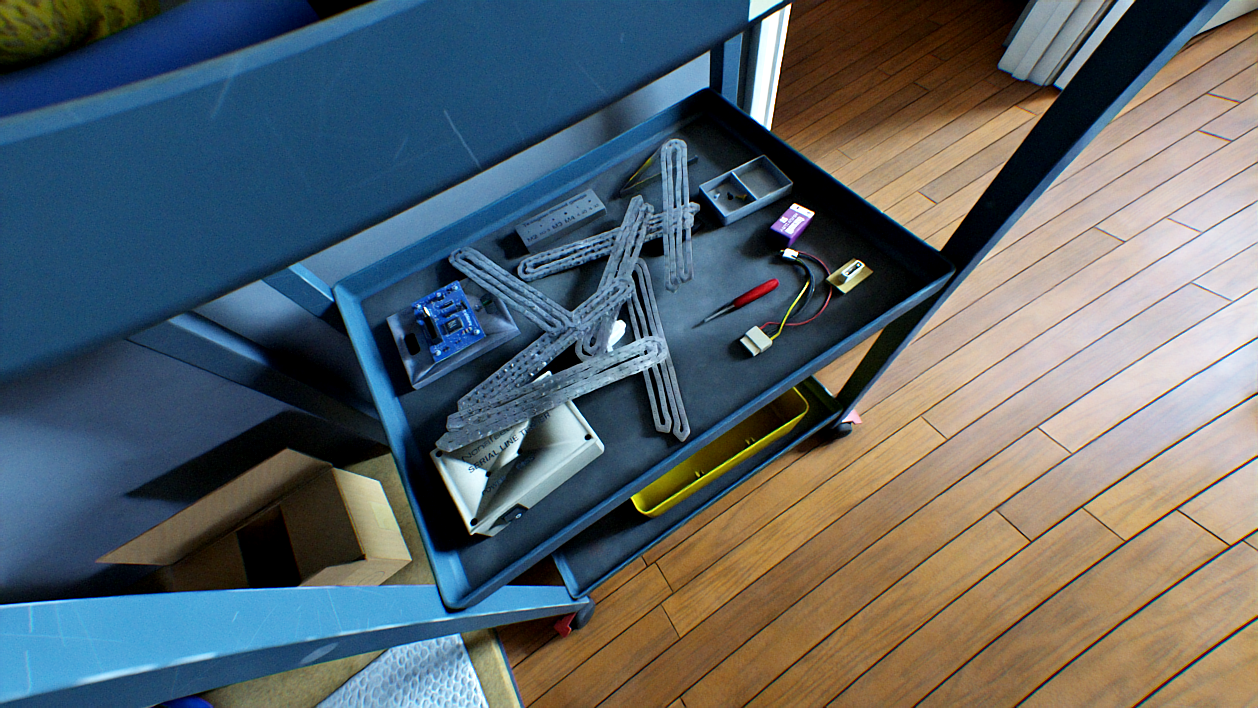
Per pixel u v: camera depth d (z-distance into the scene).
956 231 0.402
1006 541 0.772
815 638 0.739
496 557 0.376
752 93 0.667
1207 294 0.926
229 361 0.492
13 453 0.520
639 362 0.426
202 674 0.191
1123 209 1.033
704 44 0.104
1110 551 0.754
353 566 0.567
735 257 0.488
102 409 0.526
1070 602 0.729
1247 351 0.871
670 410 0.416
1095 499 0.787
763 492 0.849
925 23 1.415
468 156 0.092
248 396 0.603
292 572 0.688
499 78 0.085
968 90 1.264
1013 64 1.255
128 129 0.067
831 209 0.501
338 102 0.075
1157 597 0.725
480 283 0.491
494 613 0.412
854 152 1.220
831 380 0.934
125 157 0.069
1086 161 1.104
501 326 0.474
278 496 0.639
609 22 0.088
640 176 0.565
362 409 0.657
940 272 0.433
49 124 0.064
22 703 0.146
